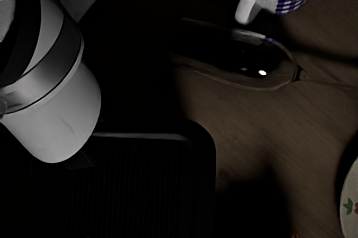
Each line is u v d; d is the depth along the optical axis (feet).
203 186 2.259
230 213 2.927
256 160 2.969
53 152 1.709
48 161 1.736
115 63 3.051
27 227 2.236
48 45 1.566
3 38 1.493
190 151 2.290
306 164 2.965
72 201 2.260
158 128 2.295
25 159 2.972
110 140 2.298
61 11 1.612
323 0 3.104
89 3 3.047
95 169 2.280
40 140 1.680
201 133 2.292
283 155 2.973
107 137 2.299
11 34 1.497
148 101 3.019
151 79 3.037
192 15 3.092
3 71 1.476
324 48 3.062
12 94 1.579
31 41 1.517
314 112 3.008
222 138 2.987
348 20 3.086
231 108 3.012
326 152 2.975
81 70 1.729
